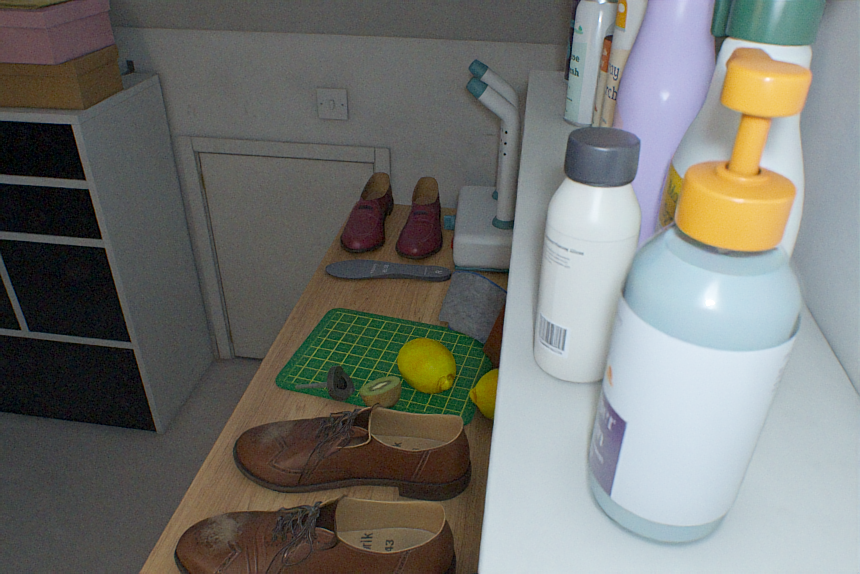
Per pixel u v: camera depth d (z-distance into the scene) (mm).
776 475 267
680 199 196
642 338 204
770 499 257
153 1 1687
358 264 1274
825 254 360
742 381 195
